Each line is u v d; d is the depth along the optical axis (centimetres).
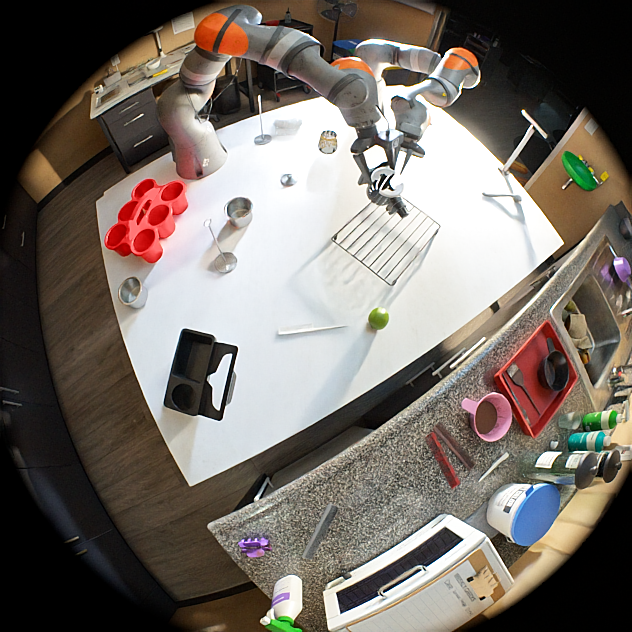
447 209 113.6
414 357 95.4
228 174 112.3
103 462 141.1
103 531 107.3
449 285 103.5
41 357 140.3
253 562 60.6
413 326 98.3
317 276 101.1
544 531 49.4
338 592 51.5
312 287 99.9
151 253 93.1
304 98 238.7
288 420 87.8
